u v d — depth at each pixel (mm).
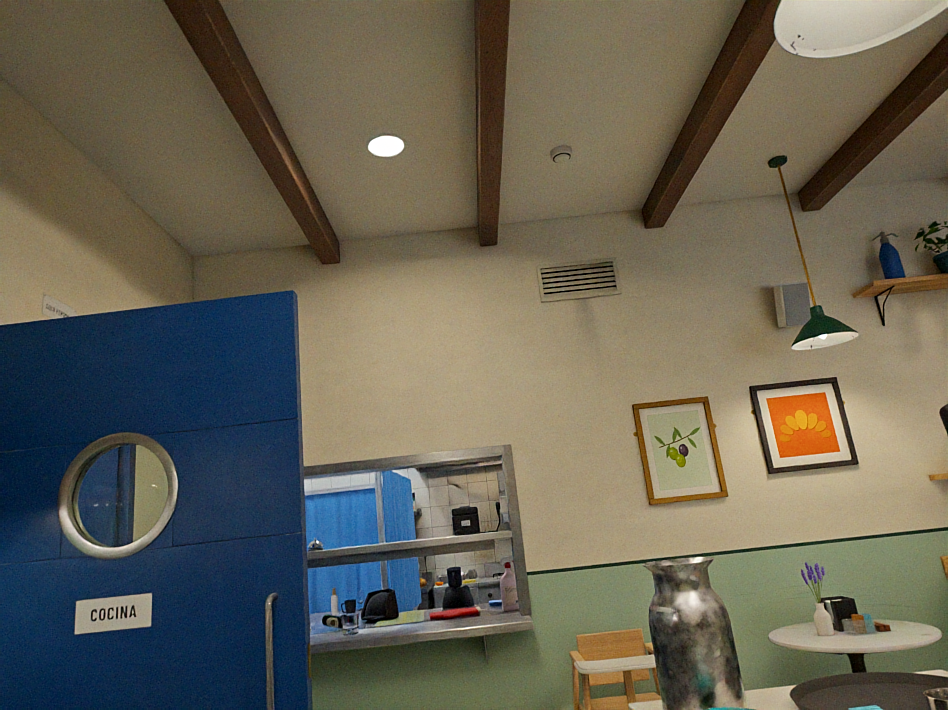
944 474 3213
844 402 3436
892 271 3480
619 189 3506
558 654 3150
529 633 3178
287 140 2749
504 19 2071
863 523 3274
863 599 3180
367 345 3586
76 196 2633
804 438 3385
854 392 3450
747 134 3111
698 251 3683
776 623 3162
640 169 3324
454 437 3440
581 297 3615
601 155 3157
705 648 1289
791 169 3489
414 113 2694
